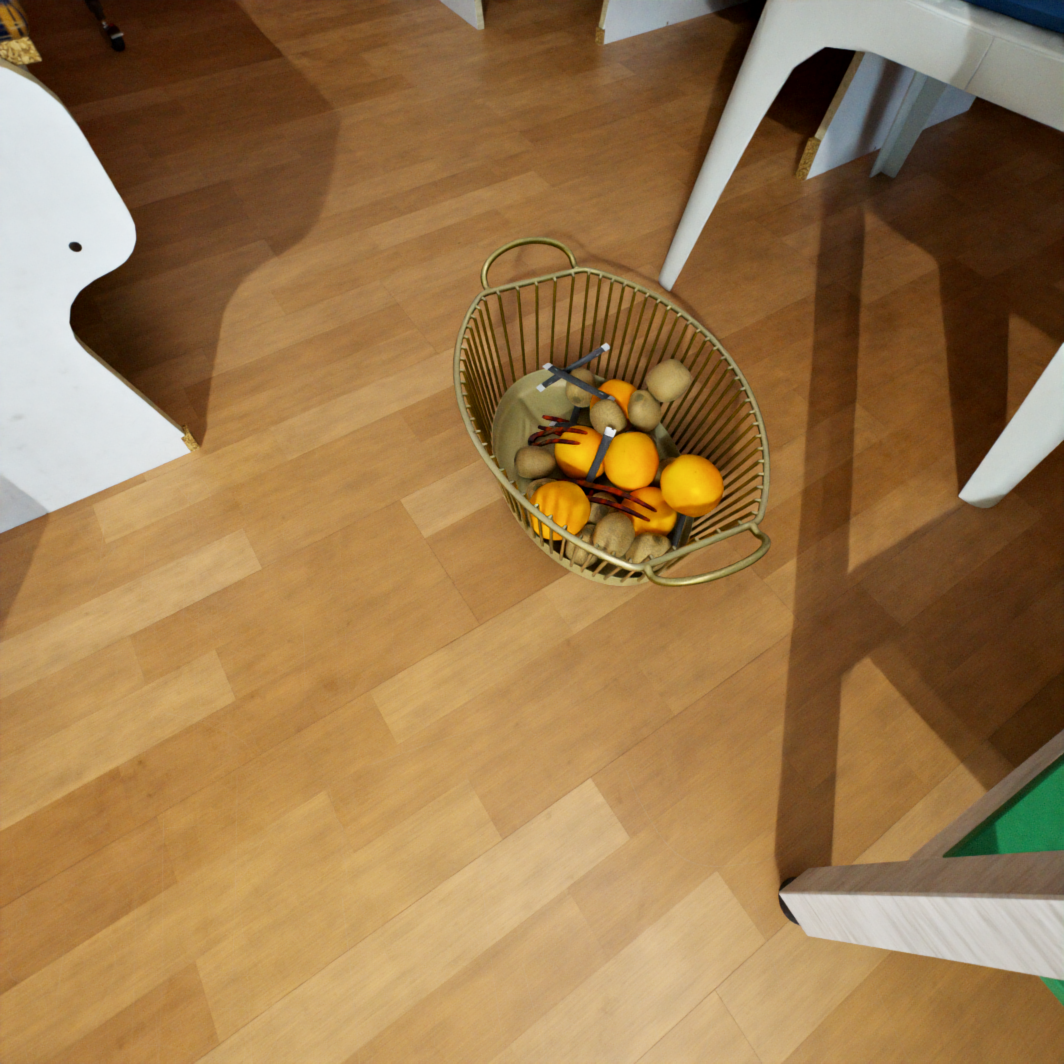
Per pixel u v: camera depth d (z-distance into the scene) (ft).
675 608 2.290
